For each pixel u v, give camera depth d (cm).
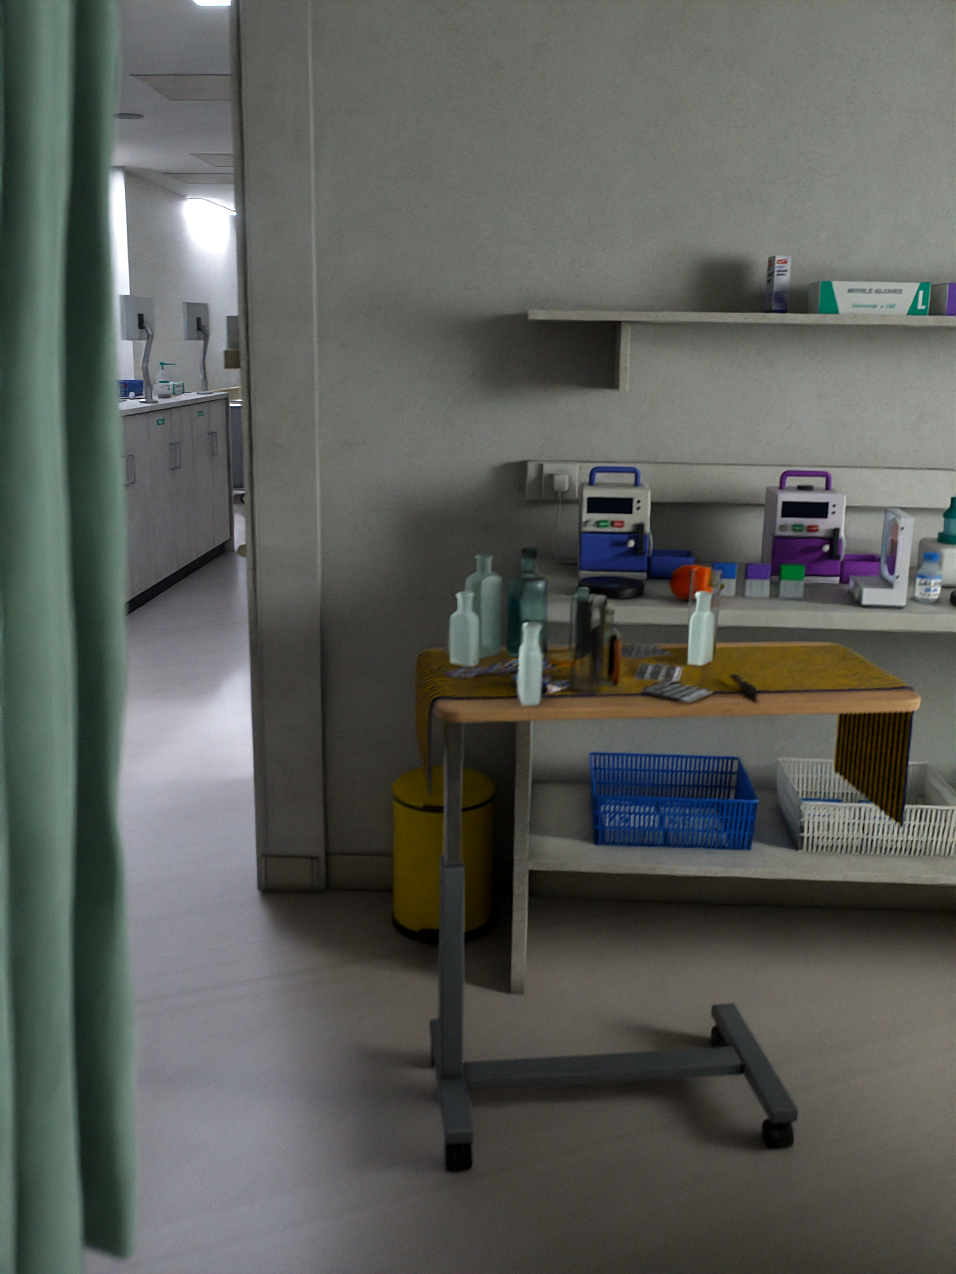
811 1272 188.4
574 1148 217.0
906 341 277.9
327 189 277.2
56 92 86.7
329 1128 221.6
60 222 88.9
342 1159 213.2
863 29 262.8
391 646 302.4
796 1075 239.6
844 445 284.3
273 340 282.9
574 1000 266.0
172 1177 207.9
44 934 95.6
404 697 305.4
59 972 97.0
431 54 269.1
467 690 196.3
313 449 288.5
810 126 268.1
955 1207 203.0
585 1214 200.5
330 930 296.0
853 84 265.6
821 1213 201.3
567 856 263.0
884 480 280.8
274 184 274.6
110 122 92.1
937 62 263.5
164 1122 222.5
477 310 281.8
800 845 269.6
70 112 92.0
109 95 91.7
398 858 290.9
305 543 294.1
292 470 290.0
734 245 275.1
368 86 271.4
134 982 270.7
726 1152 216.4
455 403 287.2
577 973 277.4
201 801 376.8
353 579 298.9
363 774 311.0
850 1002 266.5
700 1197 204.9
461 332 283.2
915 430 282.6
